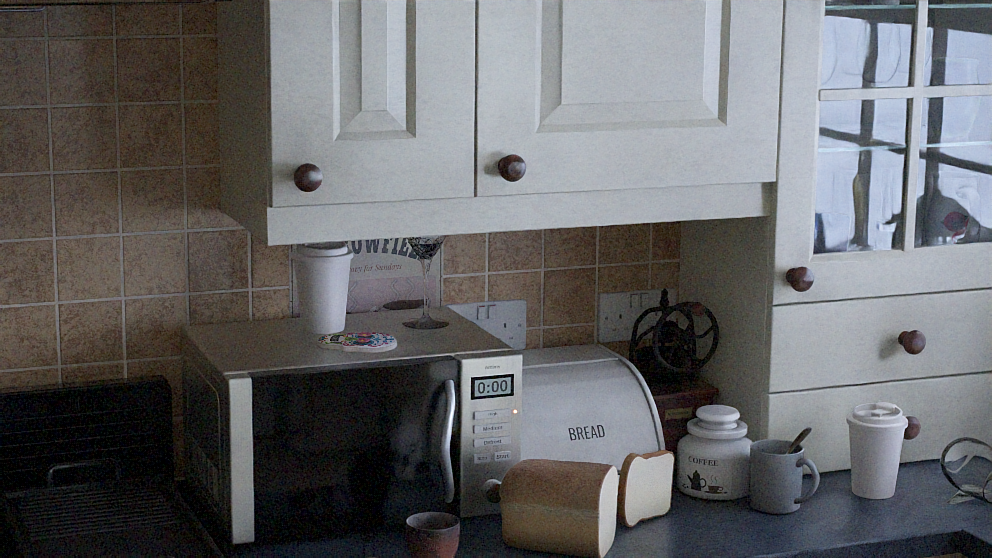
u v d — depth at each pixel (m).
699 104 2.711
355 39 2.499
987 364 2.994
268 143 2.493
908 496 2.817
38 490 2.650
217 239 2.809
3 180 2.675
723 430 2.789
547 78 2.616
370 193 2.547
